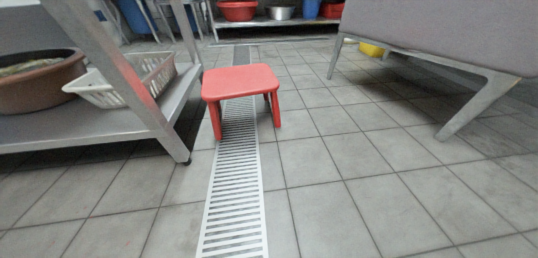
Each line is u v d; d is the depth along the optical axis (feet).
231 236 1.271
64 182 1.638
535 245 1.203
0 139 1.256
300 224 1.326
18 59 1.742
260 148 1.954
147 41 5.950
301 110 2.541
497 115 2.390
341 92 2.955
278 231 1.290
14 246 1.234
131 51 5.025
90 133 1.297
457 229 1.287
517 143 1.969
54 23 3.483
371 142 2.008
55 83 1.515
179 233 1.287
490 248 1.192
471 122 2.276
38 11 3.237
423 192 1.518
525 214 1.364
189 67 2.347
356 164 1.764
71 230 1.311
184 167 1.759
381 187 1.560
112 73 0.952
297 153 1.889
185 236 1.271
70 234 1.290
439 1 1.576
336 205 1.437
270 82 1.790
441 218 1.348
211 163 1.795
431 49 1.753
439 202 1.447
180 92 1.789
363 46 4.634
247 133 2.161
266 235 1.270
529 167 1.711
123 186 1.598
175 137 1.505
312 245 1.218
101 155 1.899
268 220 1.351
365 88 3.060
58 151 1.953
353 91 2.978
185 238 1.261
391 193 1.515
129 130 1.319
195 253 1.189
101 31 0.859
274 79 1.847
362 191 1.532
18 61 1.747
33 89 1.413
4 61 1.678
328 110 2.533
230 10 5.321
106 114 1.491
